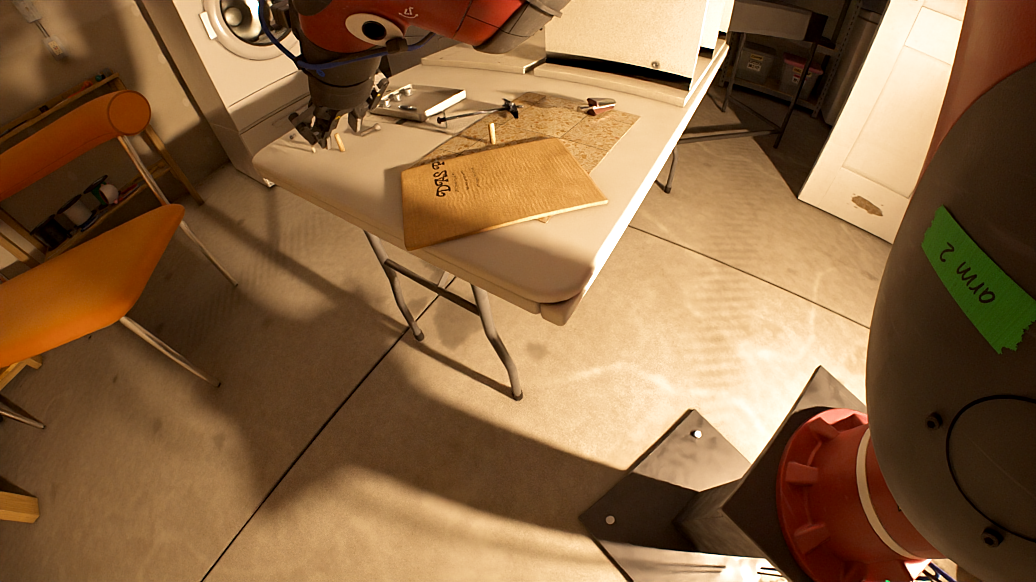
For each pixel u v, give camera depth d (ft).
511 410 2.735
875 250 3.766
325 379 2.906
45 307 1.582
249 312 3.421
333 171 1.406
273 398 2.761
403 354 3.079
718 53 2.581
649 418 2.639
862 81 2.885
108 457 2.156
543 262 0.999
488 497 2.297
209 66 3.302
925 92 2.485
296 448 2.475
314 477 2.331
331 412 2.703
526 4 0.666
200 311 3.444
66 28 2.509
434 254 1.083
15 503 1.465
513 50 2.351
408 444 2.550
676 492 2.216
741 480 0.971
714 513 1.535
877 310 0.254
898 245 0.222
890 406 0.205
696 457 2.368
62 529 1.605
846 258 3.678
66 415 2.367
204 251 3.146
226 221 4.647
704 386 2.779
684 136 5.590
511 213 1.117
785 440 1.025
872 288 3.348
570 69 1.984
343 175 1.374
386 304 3.451
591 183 1.213
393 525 2.141
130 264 1.903
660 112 1.663
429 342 3.158
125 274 1.835
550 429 2.625
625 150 1.395
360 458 2.460
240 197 5.083
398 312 3.383
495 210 1.130
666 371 2.894
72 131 1.638
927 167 0.176
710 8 2.019
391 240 1.229
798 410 1.089
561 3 0.693
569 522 2.168
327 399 2.780
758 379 2.773
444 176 1.276
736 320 3.185
